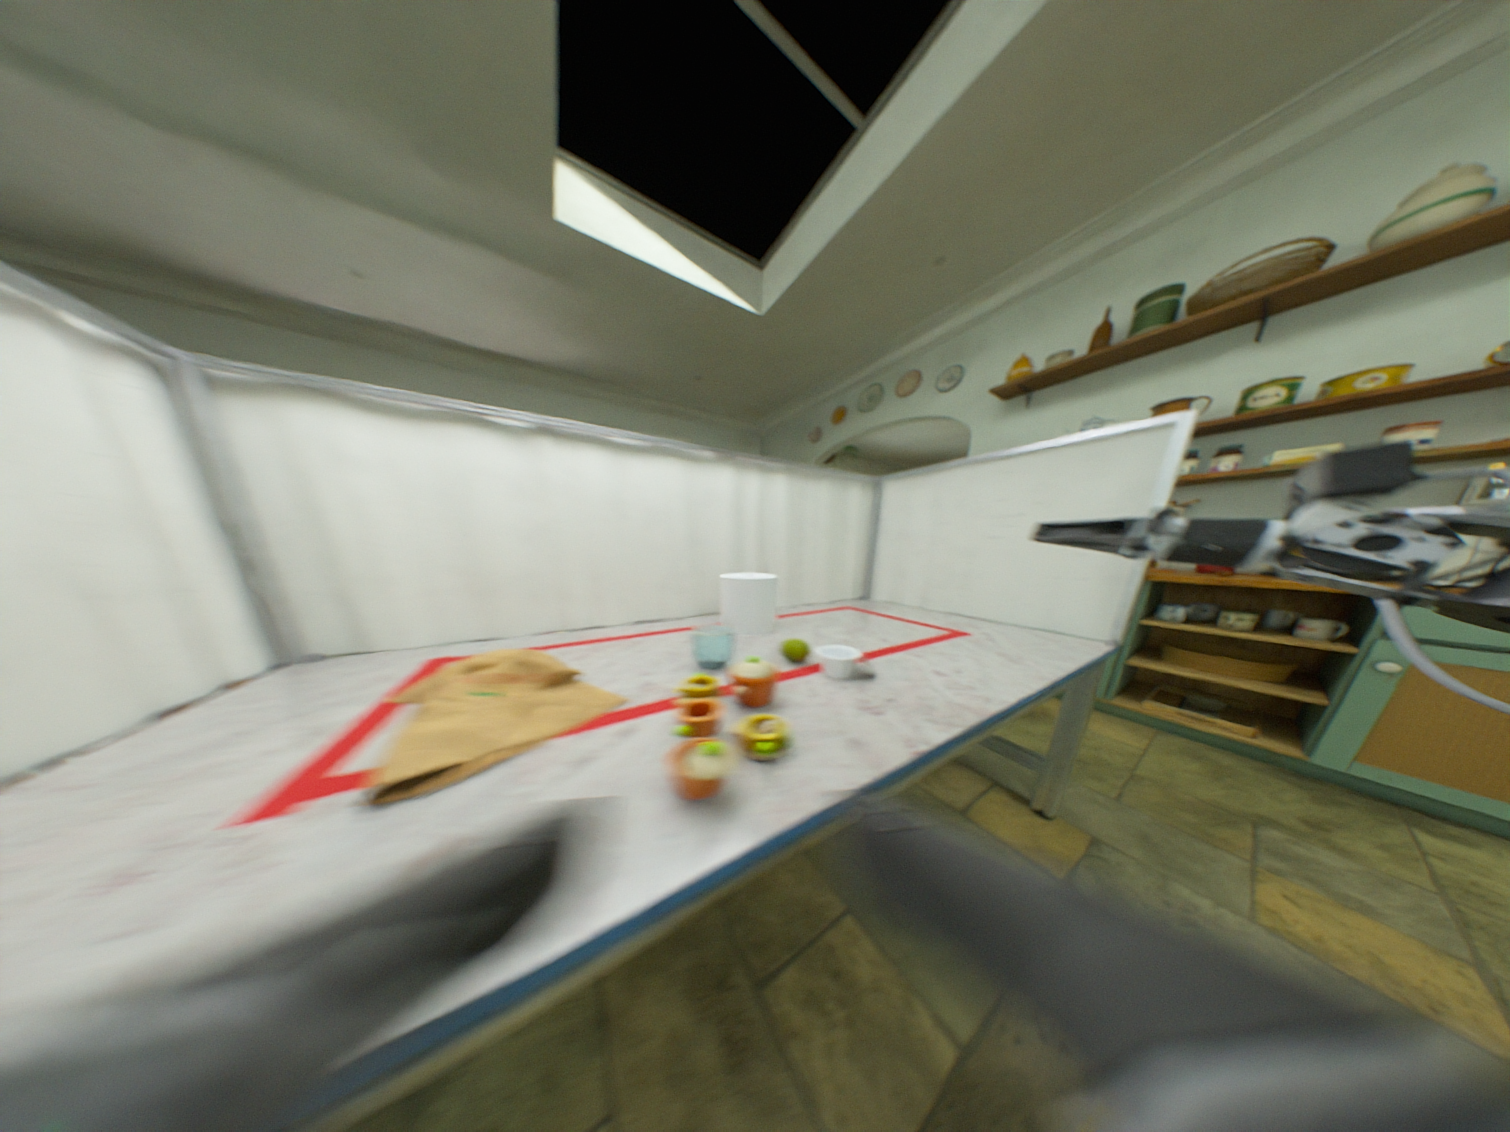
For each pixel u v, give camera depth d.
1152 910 0.051
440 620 0.724
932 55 1.160
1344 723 1.003
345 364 2.377
